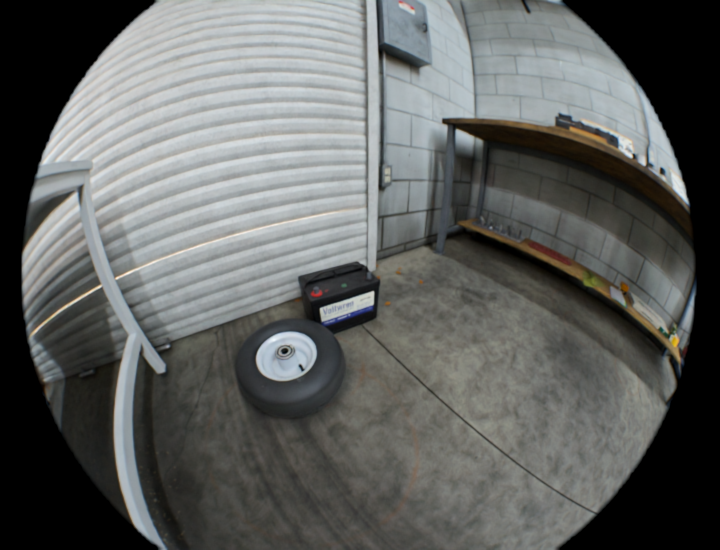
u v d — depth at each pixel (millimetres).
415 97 903
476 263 1245
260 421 444
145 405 355
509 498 195
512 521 124
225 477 272
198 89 367
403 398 527
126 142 281
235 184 618
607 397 278
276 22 345
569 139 438
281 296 893
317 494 287
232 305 788
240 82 442
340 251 998
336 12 413
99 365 359
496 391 499
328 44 510
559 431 297
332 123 715
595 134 314
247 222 703
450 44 787
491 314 817
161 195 463
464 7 547
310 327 610
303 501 265
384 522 222
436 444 393
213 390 499
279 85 529
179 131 410
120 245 404
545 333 668
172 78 273
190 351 617
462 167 1389
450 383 554
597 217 706
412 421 461
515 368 557
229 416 436
